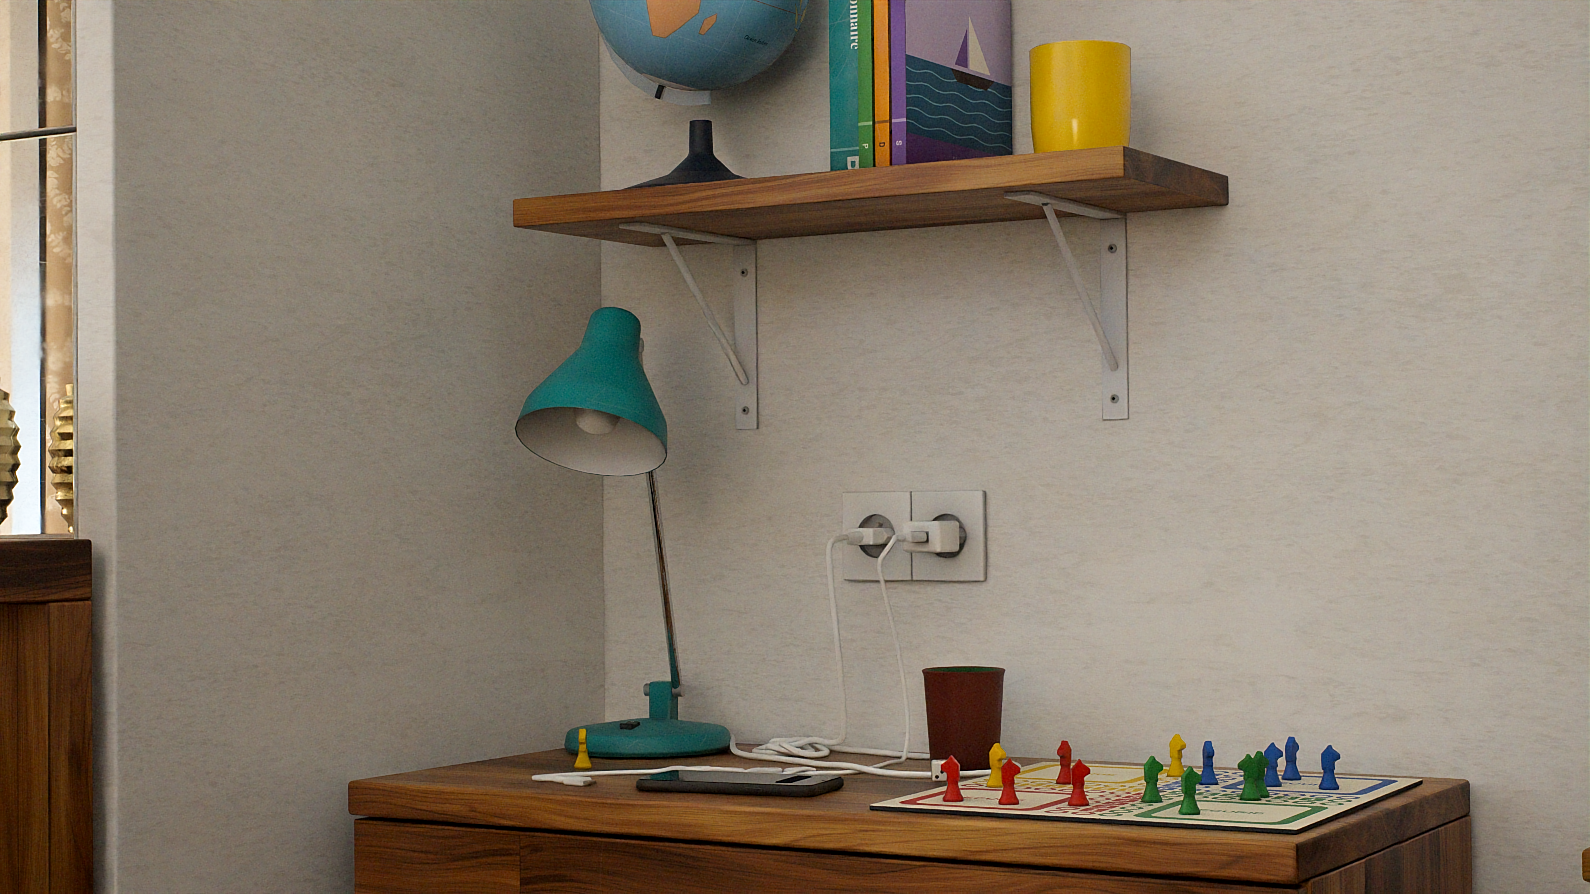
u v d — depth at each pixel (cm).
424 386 216.5
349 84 208.9
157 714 188.6
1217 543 207.2
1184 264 209.0
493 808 193.1
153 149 189.4
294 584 201.9
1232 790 184.6
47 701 179.8
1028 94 216.7
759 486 230.3
